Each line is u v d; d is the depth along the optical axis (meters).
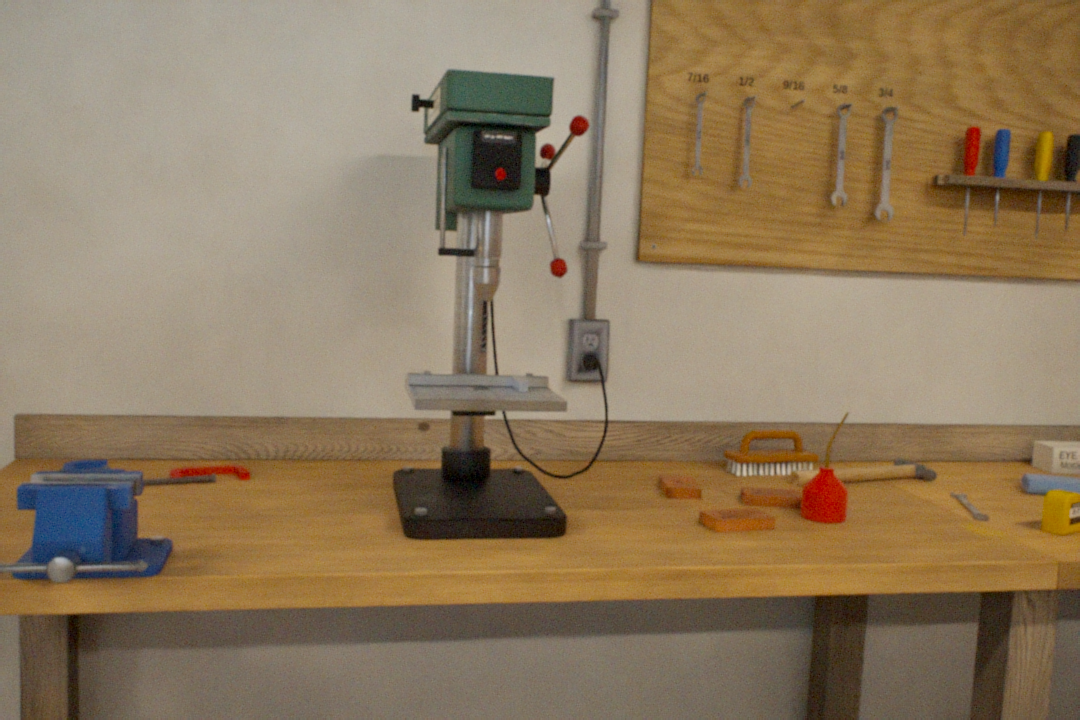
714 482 1.930
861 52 2.089
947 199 2.163
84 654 1.949
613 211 2.048
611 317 2.072
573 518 1.629
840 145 2.073
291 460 1.956
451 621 2.080
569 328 2.050
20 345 1.865
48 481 1.236
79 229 1.862
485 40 1.962
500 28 1.965
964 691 2.332
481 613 2.091
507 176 1.490
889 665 2.287
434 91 1.639
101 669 1.958
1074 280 2.266
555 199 2.023
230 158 1.898
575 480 1.895
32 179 1.837
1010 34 2.148
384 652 2.061
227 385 1.943
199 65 1.869
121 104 1.851
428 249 1.986
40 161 1.836
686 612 2.178
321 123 1.922
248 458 1.942
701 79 2.032
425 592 1.338
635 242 2.064
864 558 1.482
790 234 2.105
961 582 1.490
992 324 2.239
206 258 1.910
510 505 1.573
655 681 2.182
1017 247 2.207
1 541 1.382
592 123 2.020
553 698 2.142
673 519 1.651
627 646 2.160
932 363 2.222
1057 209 2.215
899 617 2.278
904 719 2.310
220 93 1.882
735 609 2.199
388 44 1.929
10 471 1.772
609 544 1.495
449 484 1.691
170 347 1.915
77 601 1.255
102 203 1.864
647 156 2.028
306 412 1.977
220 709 2.010
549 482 1.870
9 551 1.342
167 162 1.878
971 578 1.493
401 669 2.072
